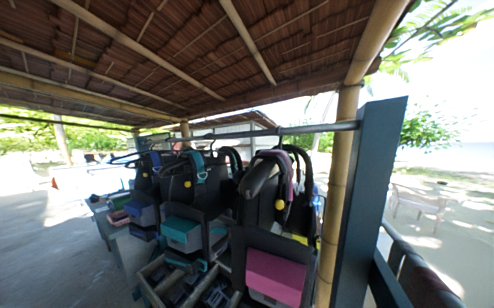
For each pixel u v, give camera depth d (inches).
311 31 15.94
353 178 11.25
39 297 40.61
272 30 15.53
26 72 24.74
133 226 23.17
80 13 13.35
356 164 10.81
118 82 27.14
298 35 16.05
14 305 38.65
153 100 37.64
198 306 27.55
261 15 14.04
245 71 23.46
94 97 27.49
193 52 19.35
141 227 22.93
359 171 10.76
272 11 13.56
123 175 143.91
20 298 40.45
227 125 123.17
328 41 17.15
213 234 17.11
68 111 49.63
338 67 21.91
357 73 16.58
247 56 19.84
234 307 26.30
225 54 19.42
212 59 20.55
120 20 14.85
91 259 54.22
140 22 14.85
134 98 36.15
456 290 40.10
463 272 45.56
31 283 44.95
